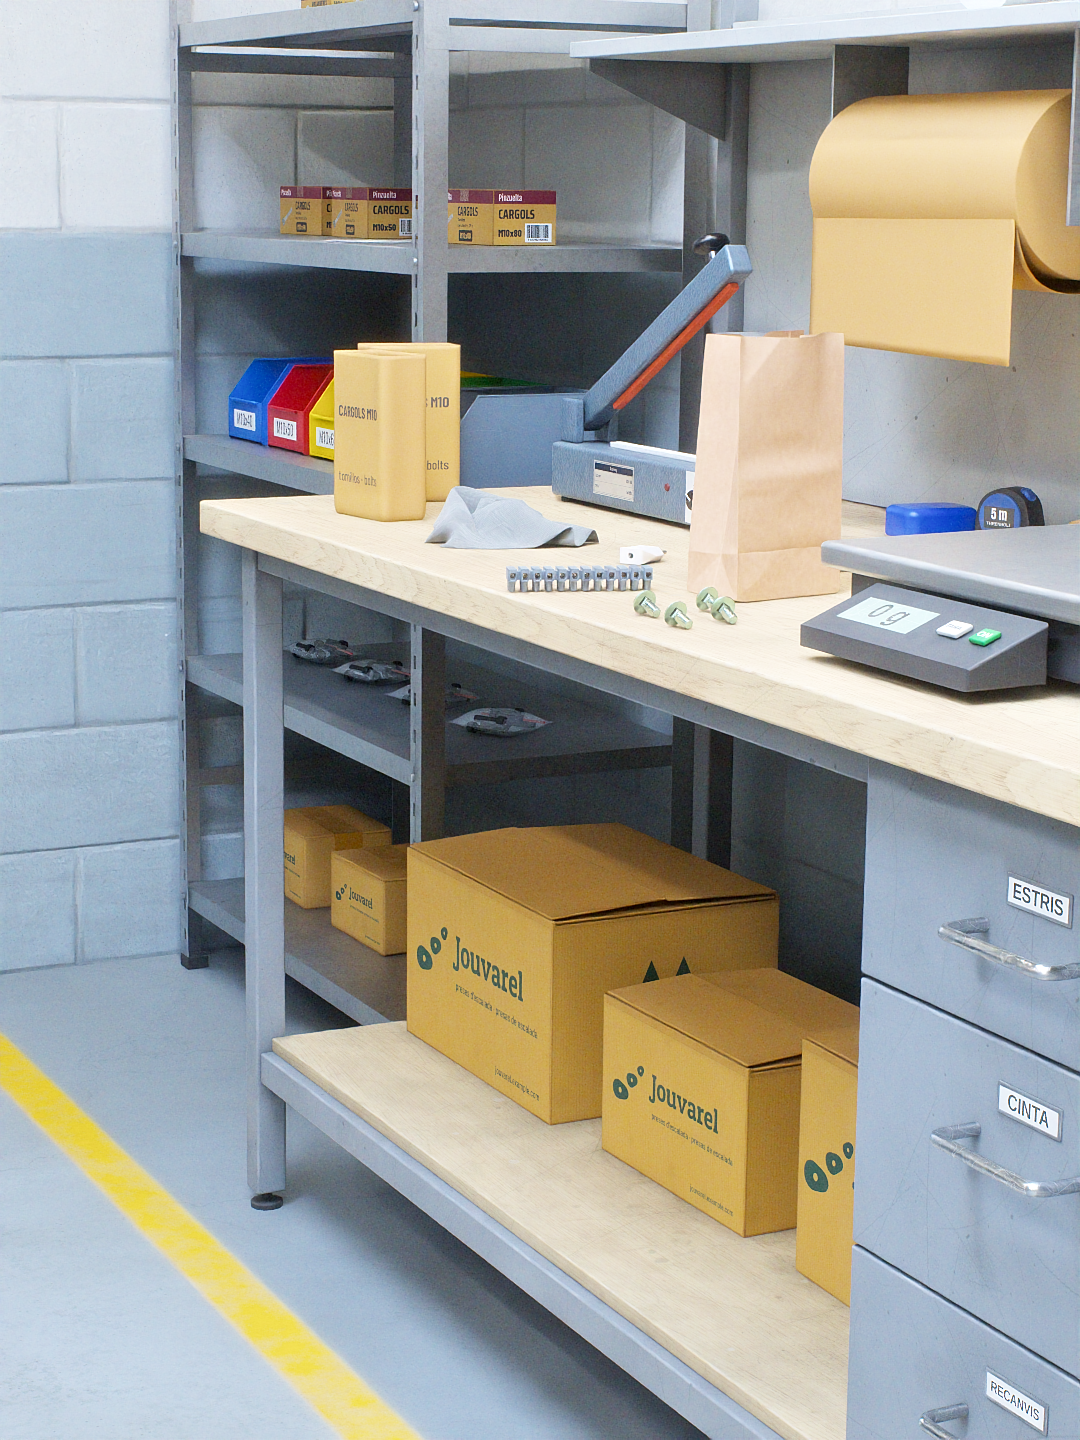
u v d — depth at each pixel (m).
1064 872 1.970
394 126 4.559
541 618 2.597
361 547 2.987
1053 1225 2.012
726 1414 2.496
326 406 4.150
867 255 3.003
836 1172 2.683
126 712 4.589
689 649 2.360
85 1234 3.456
